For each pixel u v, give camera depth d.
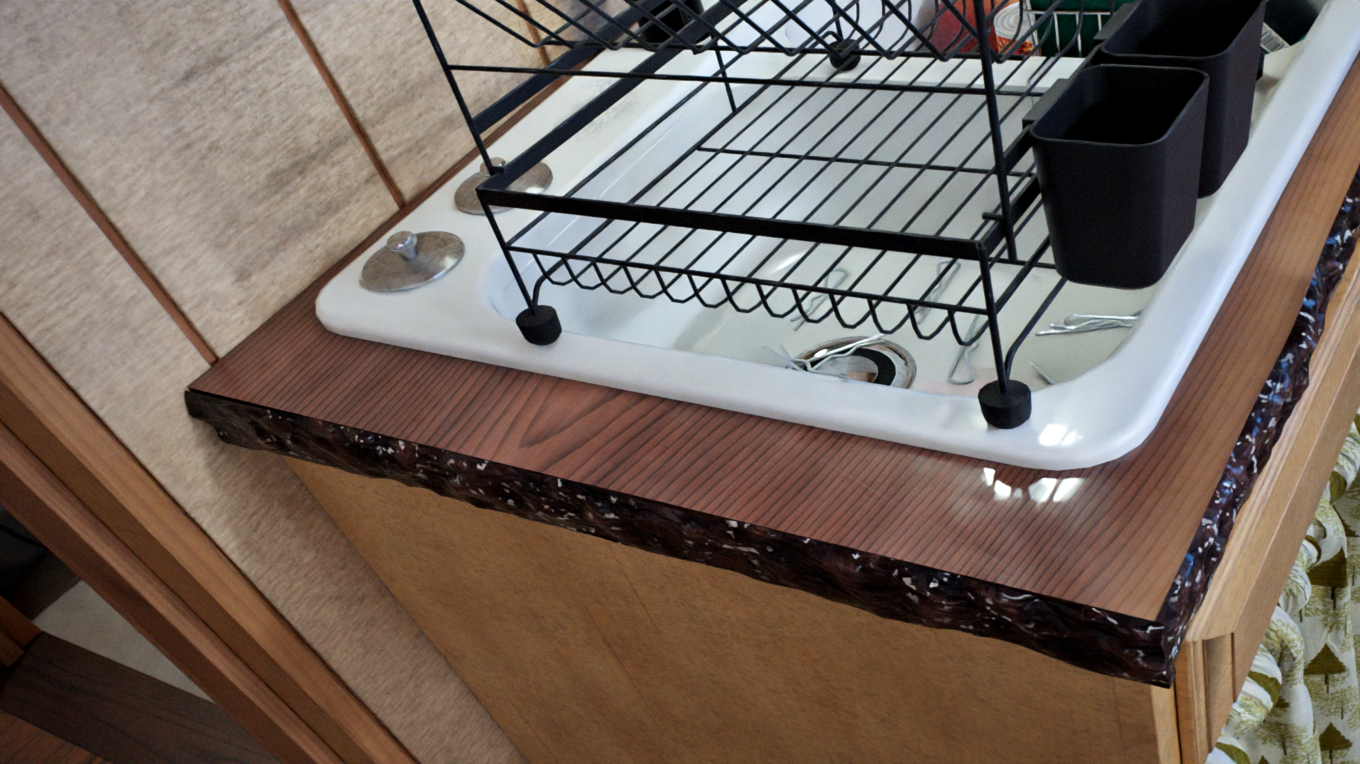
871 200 1.124
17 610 2.080
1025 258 1.088
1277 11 1.154
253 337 0.937
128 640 2.057
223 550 0.966
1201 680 0.693
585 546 0.854
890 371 1.037
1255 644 0.757
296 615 1.035
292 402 0.864
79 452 0.852
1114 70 0.631
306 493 1.017
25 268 0.802
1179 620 0.589
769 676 0.876
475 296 0.887
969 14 1.269
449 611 1.079
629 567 0.847
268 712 1.109
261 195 0.927
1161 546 0.608
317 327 0.927
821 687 0.850
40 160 0.795
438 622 1.114
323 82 0.949
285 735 1.135
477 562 0.966
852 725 0.873
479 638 1.096
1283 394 0.671
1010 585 0.611
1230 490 0.628
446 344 0.855
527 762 1.322
